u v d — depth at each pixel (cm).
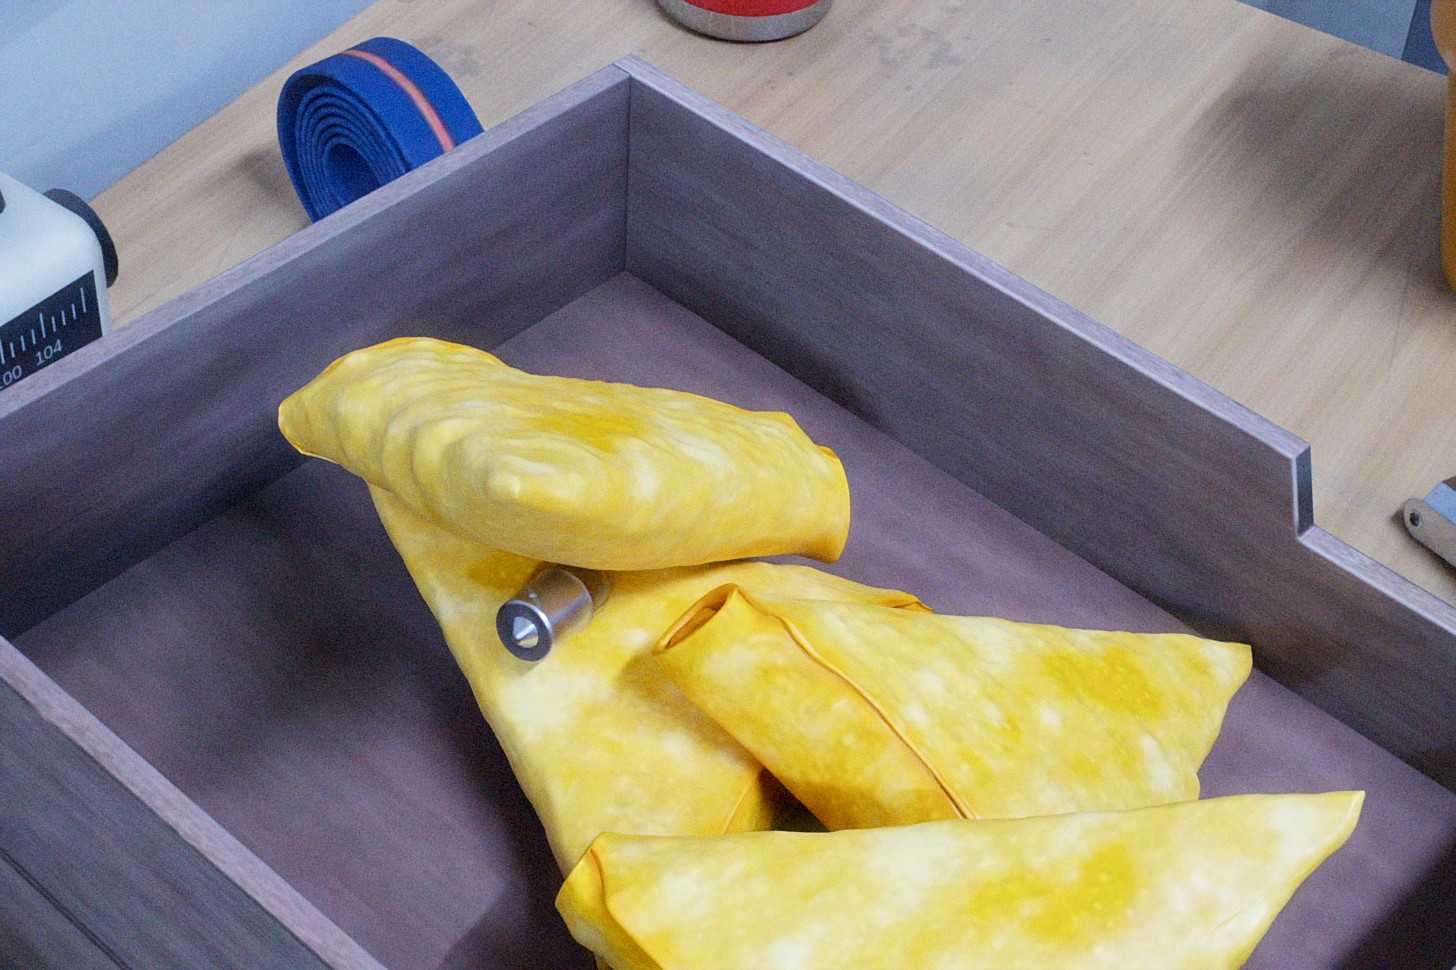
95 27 88.4
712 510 57.0
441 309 69.4
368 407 58.4
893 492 68.7
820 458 62.5
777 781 57.7
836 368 70.5
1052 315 63.8
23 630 63.1
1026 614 65.6
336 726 61.5
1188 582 64.9
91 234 70.8
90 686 62.0
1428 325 87.9
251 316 63.7
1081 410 64.6
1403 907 59.3
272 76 94.9
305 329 65.5
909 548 67.2
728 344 72.9
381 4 98.9
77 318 71.1
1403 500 81.3
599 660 58.7
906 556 66.9
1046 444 66.1
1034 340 64.6
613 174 72.3
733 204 70.2
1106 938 50.4
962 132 94.7
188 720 61.4
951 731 55.1
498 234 69.7
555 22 98.6
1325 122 96.5
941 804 54.2
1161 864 51.0
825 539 62.7
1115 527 65.8
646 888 51.2
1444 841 60.8
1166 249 90.2
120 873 53.6
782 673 54.9
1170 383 62.1
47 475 61.1
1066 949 50.2
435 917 57.6
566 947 57.2
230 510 66.8
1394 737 62.4
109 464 62.5
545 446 52.6
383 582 65.2
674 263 73.3
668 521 55.4
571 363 71.9
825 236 68.2
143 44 90.9
